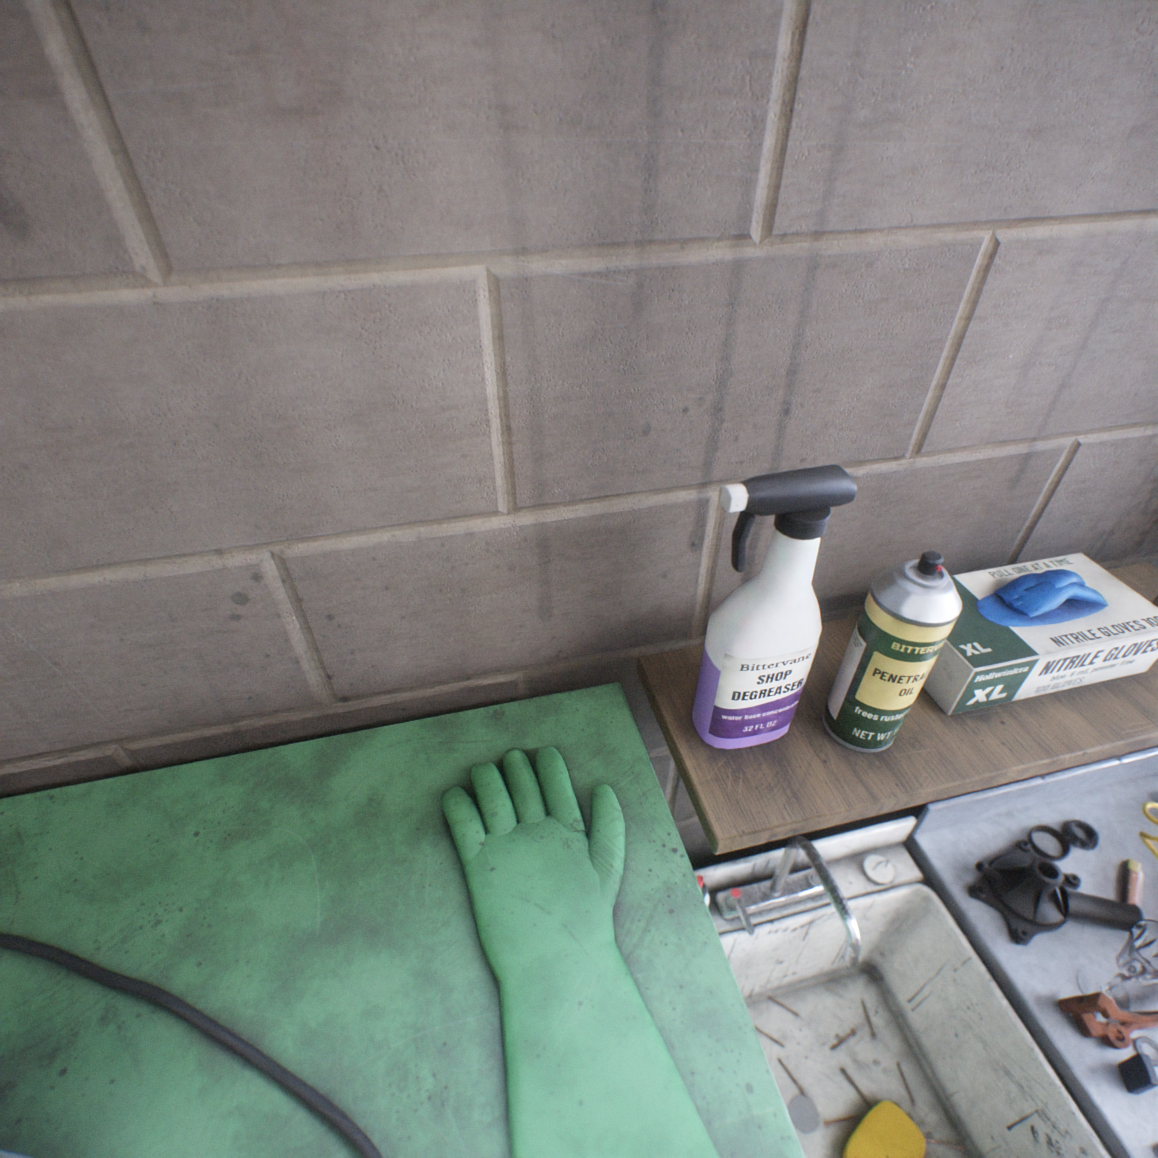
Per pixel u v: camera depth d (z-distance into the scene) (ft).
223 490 1.624
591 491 1.887
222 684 2.019
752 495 1.429
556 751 1.893
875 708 1.829
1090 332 1.949
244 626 1.899
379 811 1.793
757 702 1.819
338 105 1.205
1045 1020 3.138
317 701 2.165
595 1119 1.240
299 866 1.674
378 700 2.239
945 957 3.606
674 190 1.431
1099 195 1.676
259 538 1.731
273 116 1.193
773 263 1.586
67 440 1.463
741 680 1.749
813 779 1.886
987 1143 3.473
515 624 2.152
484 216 1.376
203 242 1.290
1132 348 2.027
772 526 2.147
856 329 1.754
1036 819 3.946
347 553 1.825
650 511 1.983
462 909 1.588
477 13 1.170
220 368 1.443
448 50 1.193
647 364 1.677
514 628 2.163
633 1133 1.224
